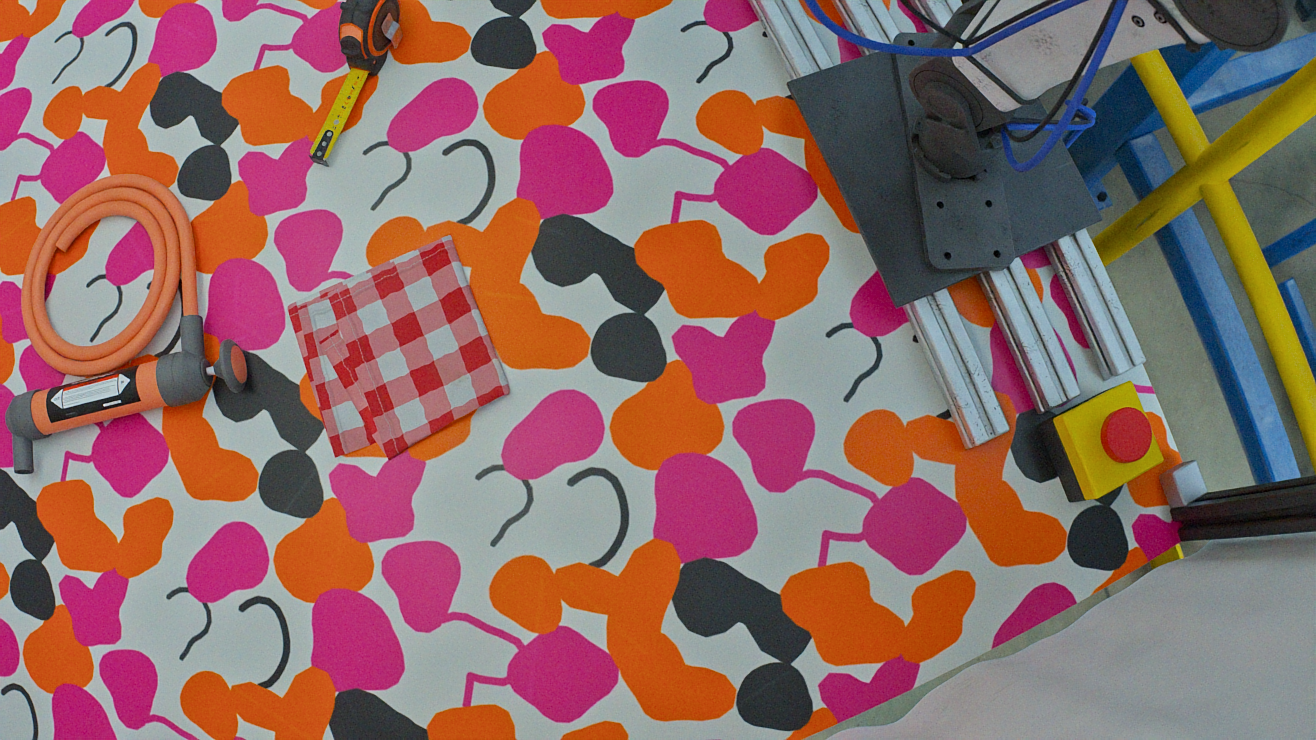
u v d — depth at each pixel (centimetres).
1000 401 71.9
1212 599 53.5
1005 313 70.9
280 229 75.2
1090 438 65.9
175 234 73.6
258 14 79.5
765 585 69.3
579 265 74.3
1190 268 132.0
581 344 73.0
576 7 79.0
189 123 77.4
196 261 74.7
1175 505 68.9
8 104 78.5
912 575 69.3
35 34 80.1
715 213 75.1
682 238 74.7
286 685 67.7
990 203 70.7
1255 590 50.0
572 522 70.3
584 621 68.8
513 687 67.8
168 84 78.2
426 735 67.0
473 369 72.1
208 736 66.7
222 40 79.0
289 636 68.5
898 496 70.6
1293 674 36.3
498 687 67.8
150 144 77.0
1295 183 167.9
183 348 70.2
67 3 80.7
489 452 71.4
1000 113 58.1
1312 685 33.8
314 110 77.3
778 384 72.3
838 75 73.6
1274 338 98.5
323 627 68.7
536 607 69.1
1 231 75.6
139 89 78.2
